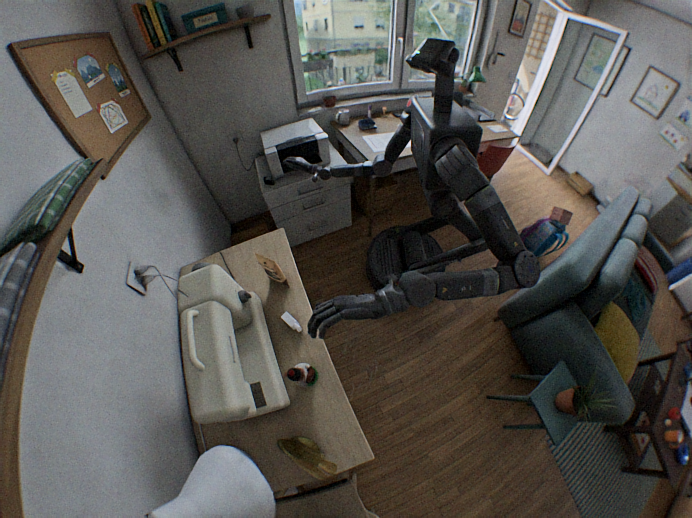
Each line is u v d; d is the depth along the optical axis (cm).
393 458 87.2
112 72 43.6
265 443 43.8
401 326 132.3
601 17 79.4
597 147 168.6
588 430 70.0
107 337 32.7
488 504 61.9
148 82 73.2
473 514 60.1
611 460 50.4
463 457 82.3
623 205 85.7
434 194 79.5
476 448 84.0
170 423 38.7
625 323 63.2
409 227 133.6
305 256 166.1
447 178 51.7
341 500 39.1
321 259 164.0
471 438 88.1
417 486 76.0
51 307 20.6
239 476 16.2
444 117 55.4
